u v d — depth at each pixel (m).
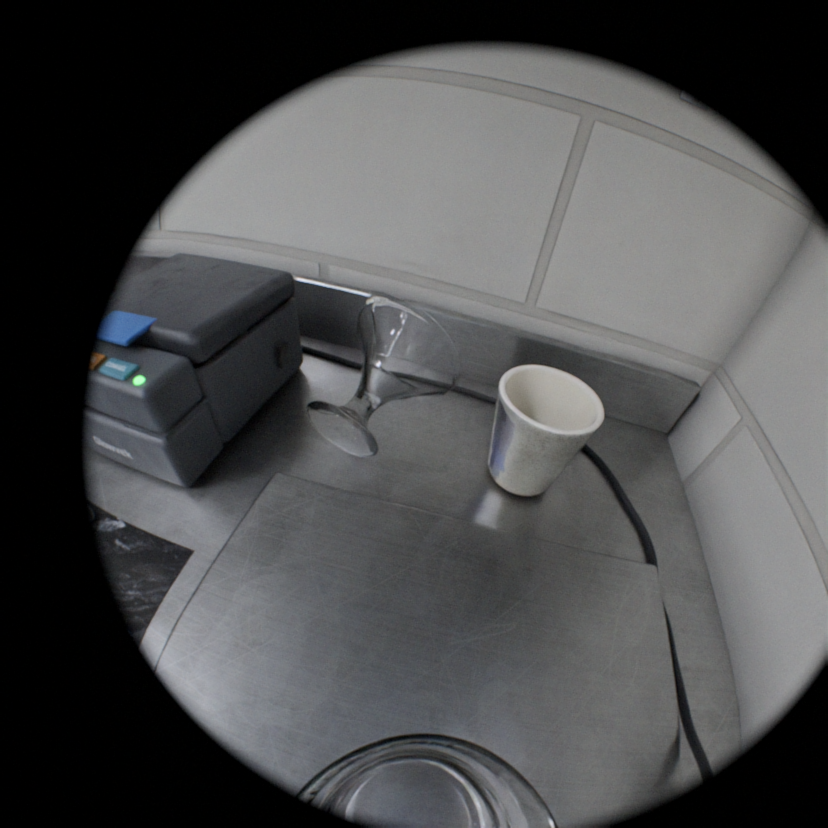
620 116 0.266
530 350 0.412
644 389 0.425
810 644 0.207
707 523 0.366
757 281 0.338
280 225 0.368
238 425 0.302
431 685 0.185
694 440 0.429
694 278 0.350
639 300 0.376
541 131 0.283
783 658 0.226
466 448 0.365
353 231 0.367
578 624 0.228
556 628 0.223
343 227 0.364
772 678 0.228
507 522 0.311
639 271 0.355
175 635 0.166
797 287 0.302
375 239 0.370
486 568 0.243
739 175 0.277
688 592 0.298
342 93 0.272
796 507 0.262
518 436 0.272
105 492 0.237
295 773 0.139
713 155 0.271
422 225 0.355
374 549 0.234
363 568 0.224
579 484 0.364
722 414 0.386
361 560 0.227
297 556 0.219
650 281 0.360
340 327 0.426
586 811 0.151
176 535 0.235
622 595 0.249
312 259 0.395
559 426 0.338
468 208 0.338
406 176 0.323
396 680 0.183
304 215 0.359
